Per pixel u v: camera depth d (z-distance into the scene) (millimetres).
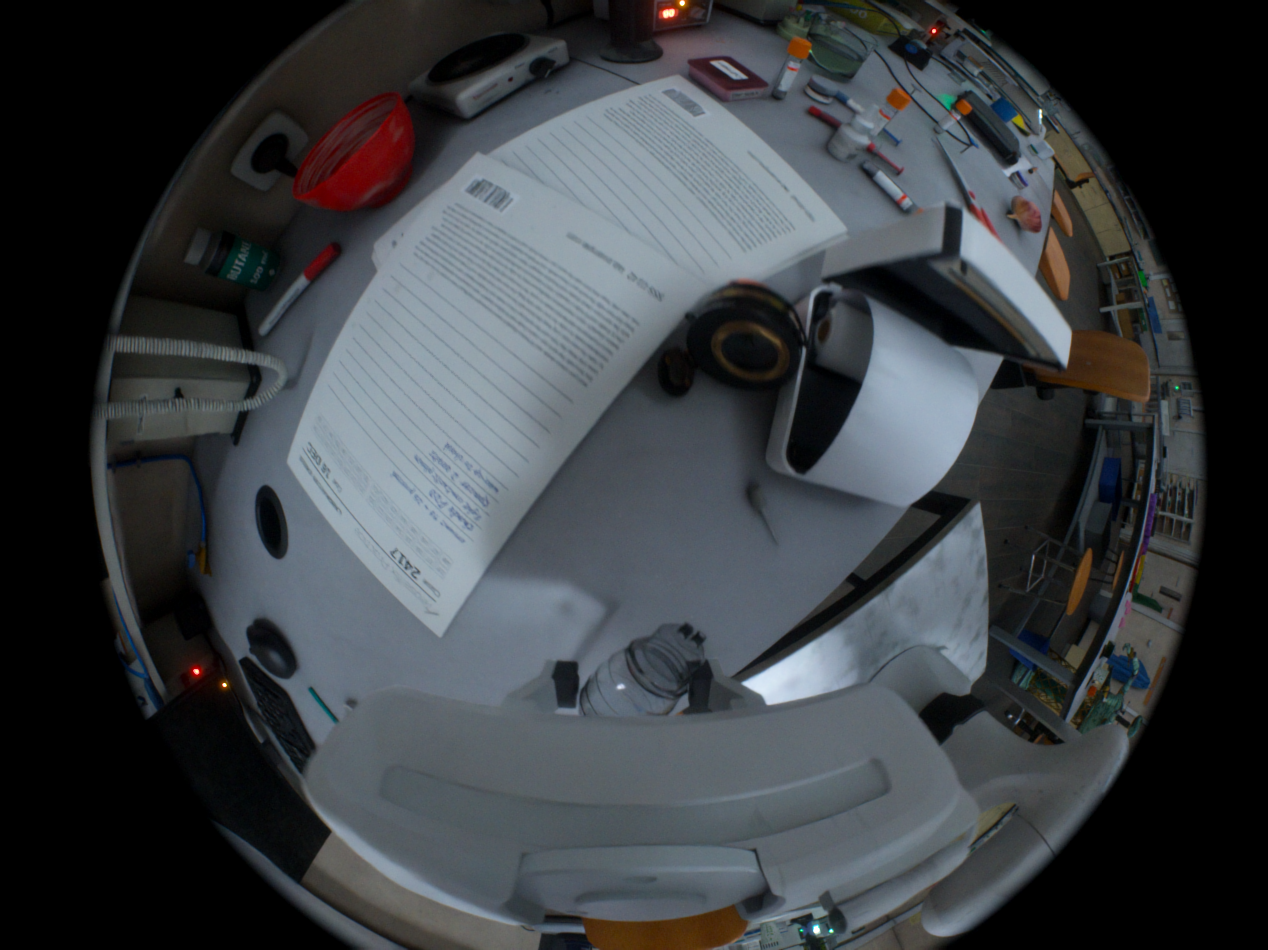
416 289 180
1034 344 74
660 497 203
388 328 182
